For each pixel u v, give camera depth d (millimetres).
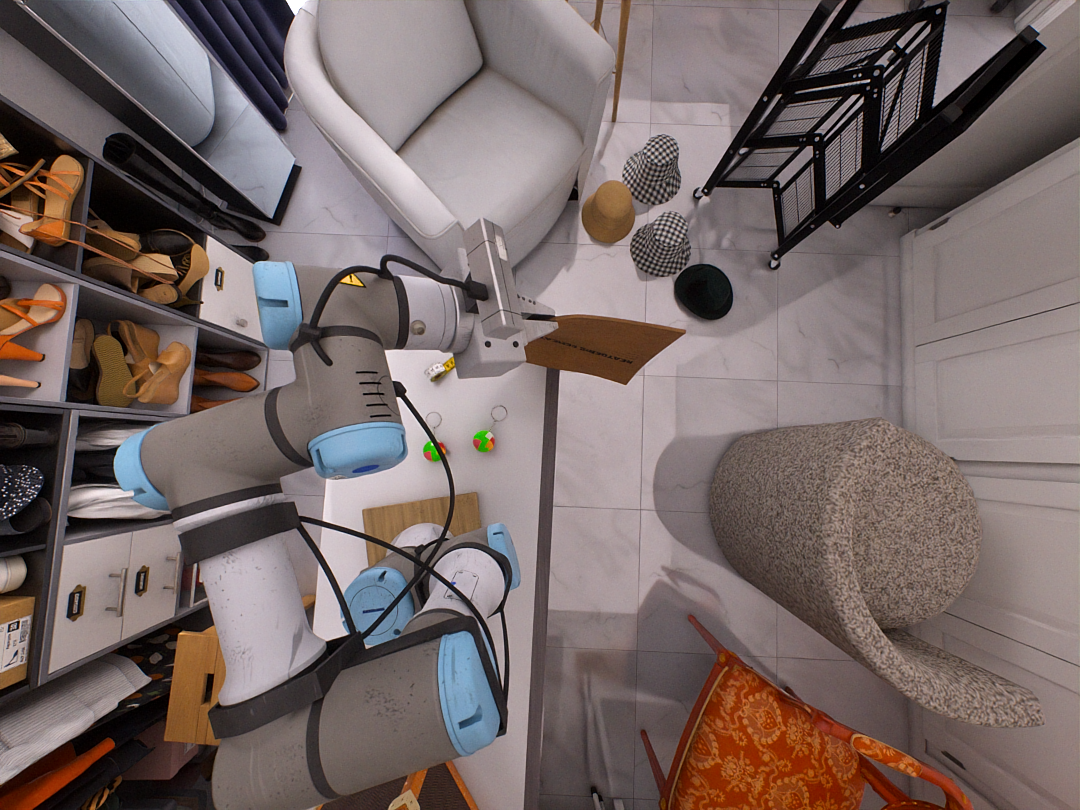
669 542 1628
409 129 1285
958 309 1444
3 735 918
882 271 1700
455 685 228
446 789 596
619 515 1636
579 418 1663
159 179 1391
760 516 1215
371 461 248
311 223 1724
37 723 971
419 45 1153
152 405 1308
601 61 1102
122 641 1106
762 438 1426
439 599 341
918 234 1628
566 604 1613
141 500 246
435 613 303
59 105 1241
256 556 251
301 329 237
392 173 1057
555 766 1571
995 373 1314
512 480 676
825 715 988
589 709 1585
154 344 1306
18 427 872
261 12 1545
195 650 1199
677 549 1626
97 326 1313
